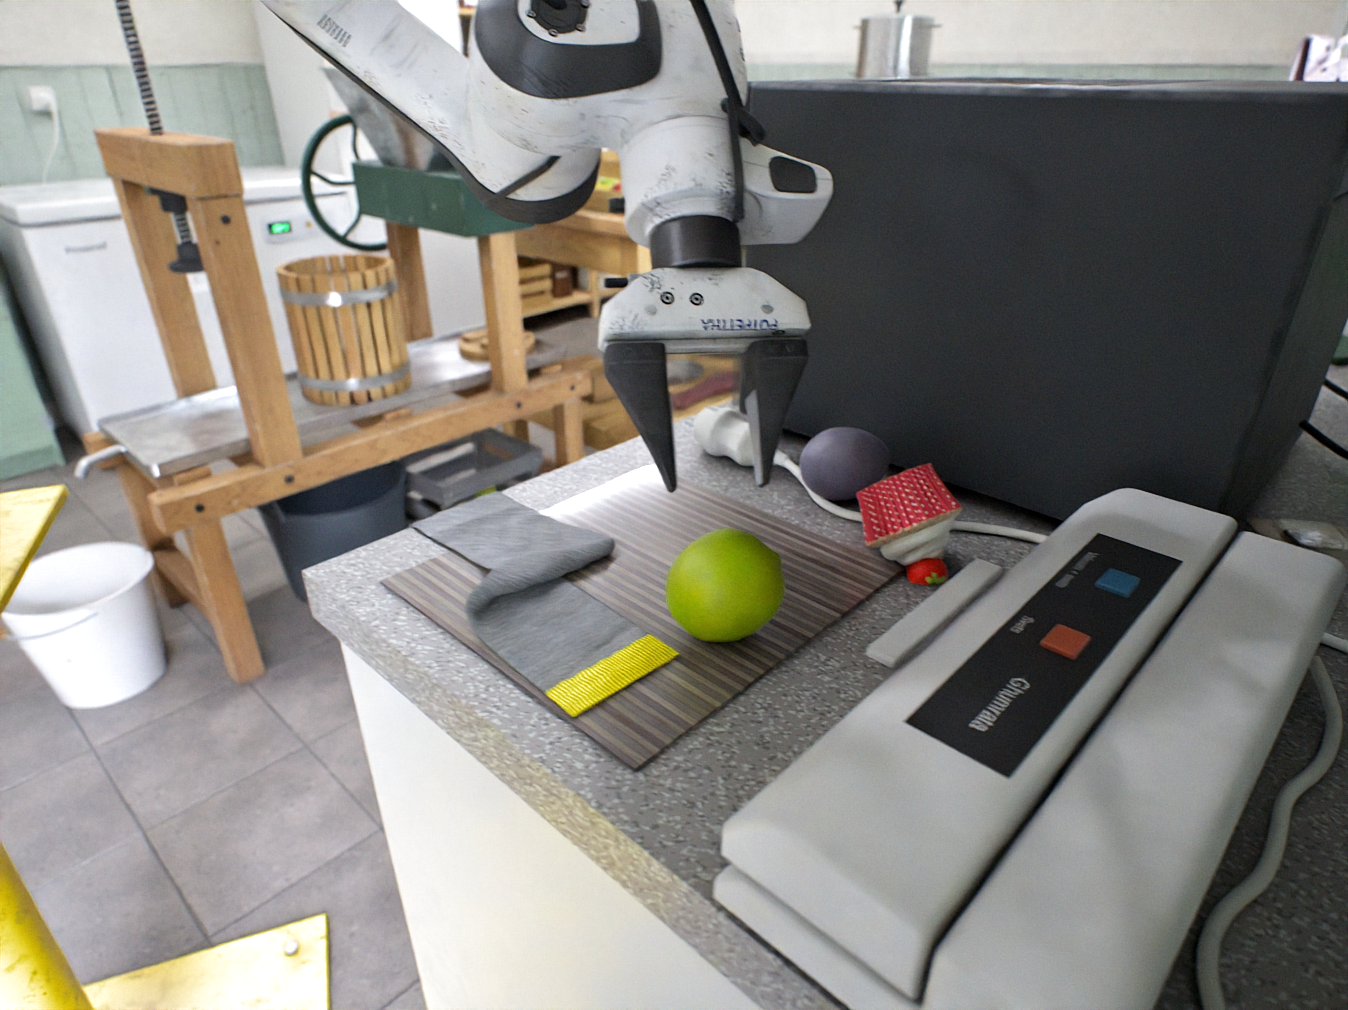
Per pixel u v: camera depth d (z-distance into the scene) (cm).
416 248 226.9
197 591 187.5
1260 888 35.7
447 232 193.0
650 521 64.6
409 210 200.9
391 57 57.3
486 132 53.8
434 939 68.6
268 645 197.9
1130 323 54.4
